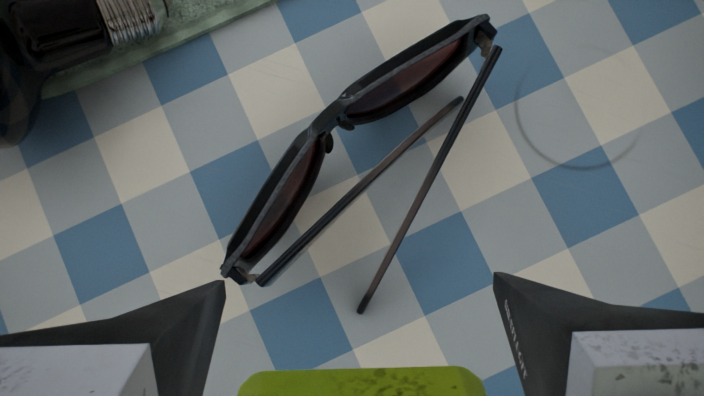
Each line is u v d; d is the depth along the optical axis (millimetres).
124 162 267
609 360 101
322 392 77
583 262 250
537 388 132
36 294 261
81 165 267
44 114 271
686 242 249
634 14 263
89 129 269
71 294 260
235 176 263
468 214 255
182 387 130
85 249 262
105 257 261
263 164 263
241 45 271
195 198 263
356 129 263
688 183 252
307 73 267
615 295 248
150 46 269
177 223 262
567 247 251
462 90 263
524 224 253
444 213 256
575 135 257
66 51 236
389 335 250
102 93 271
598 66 261
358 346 250
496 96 261
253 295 256
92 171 267
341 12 270
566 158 256
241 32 271
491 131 260
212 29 271
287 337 253
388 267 254
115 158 267
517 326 147
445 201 257
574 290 249
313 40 269
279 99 266
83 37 237
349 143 262
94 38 239
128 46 269
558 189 255
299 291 255
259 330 254
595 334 108
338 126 238
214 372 252
